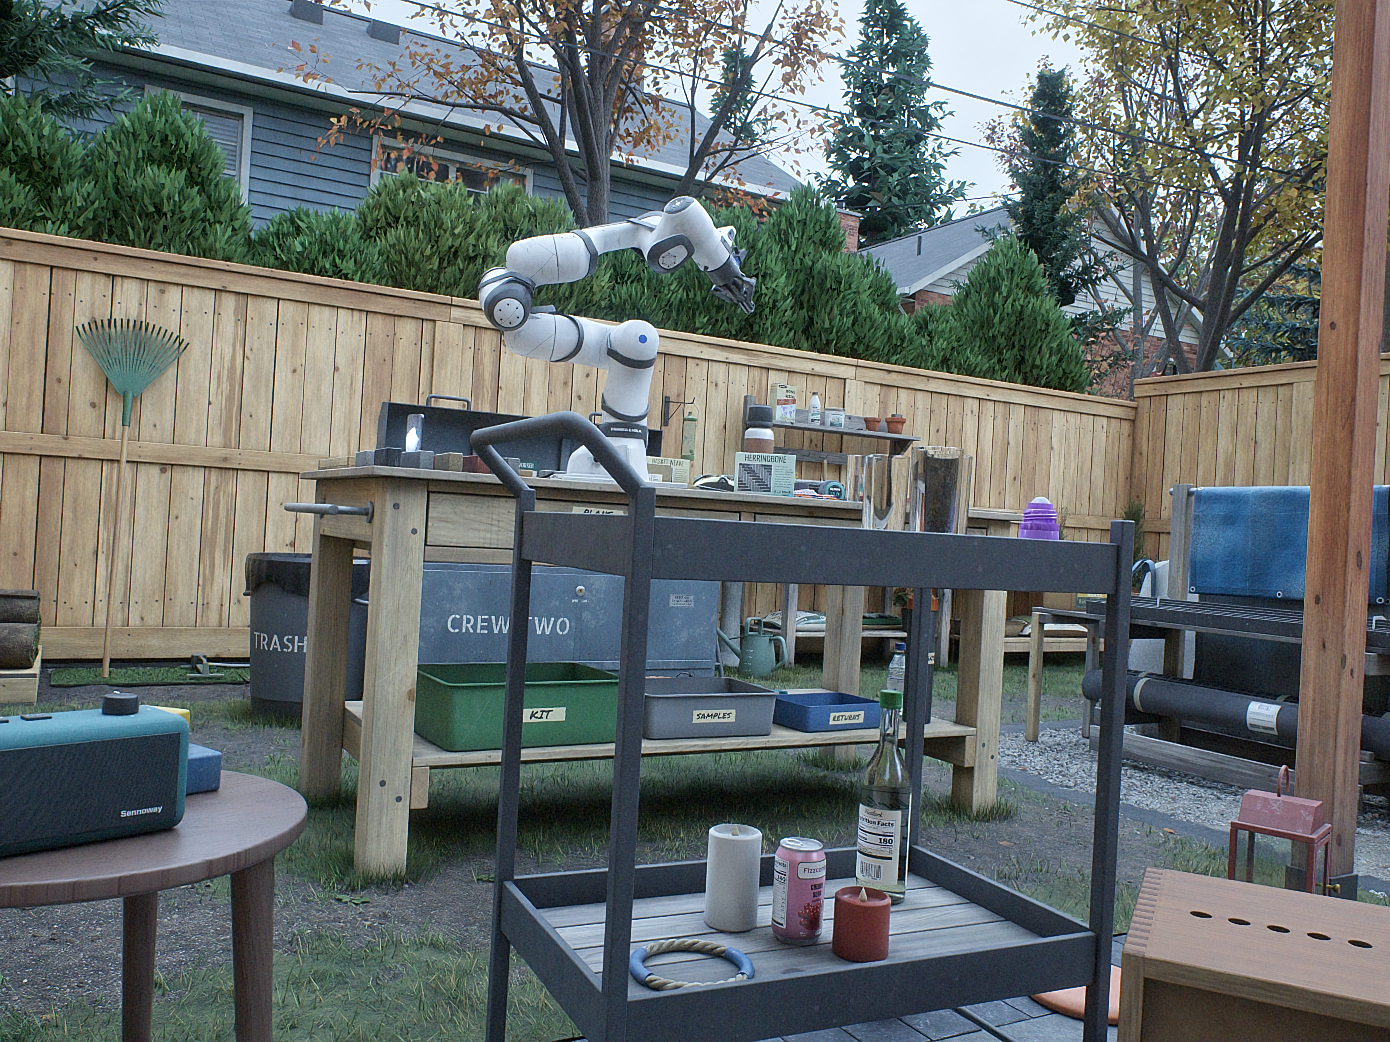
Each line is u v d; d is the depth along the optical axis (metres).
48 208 5.646
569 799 3.035
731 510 2.694
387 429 4.538
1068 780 3.664
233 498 5.216
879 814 1.581
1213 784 3.731
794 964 1.347
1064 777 3.729
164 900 2.107
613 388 2.684
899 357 8.299
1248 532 3.926
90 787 0.945
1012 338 8.830
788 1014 1.206
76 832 0.938
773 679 5.676
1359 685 2.352
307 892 2.192
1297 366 7.133
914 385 7.191
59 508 4.868
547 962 1.295
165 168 5.919
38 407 4.821
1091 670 4.237
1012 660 7.364
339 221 6.324
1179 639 4.177
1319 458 2.380
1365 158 2.327
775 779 3.313
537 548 1.412
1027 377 8.890
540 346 2.623
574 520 1.291
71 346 4.877
